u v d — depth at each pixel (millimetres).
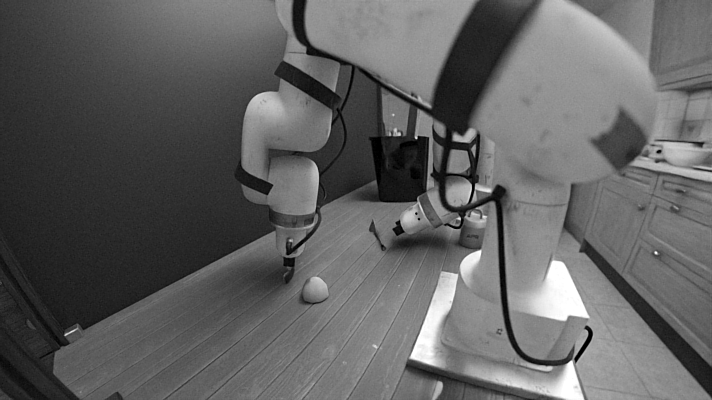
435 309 277
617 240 1044
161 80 295
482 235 433
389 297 330
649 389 488
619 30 1359
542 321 154
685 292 549
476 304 198
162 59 287
